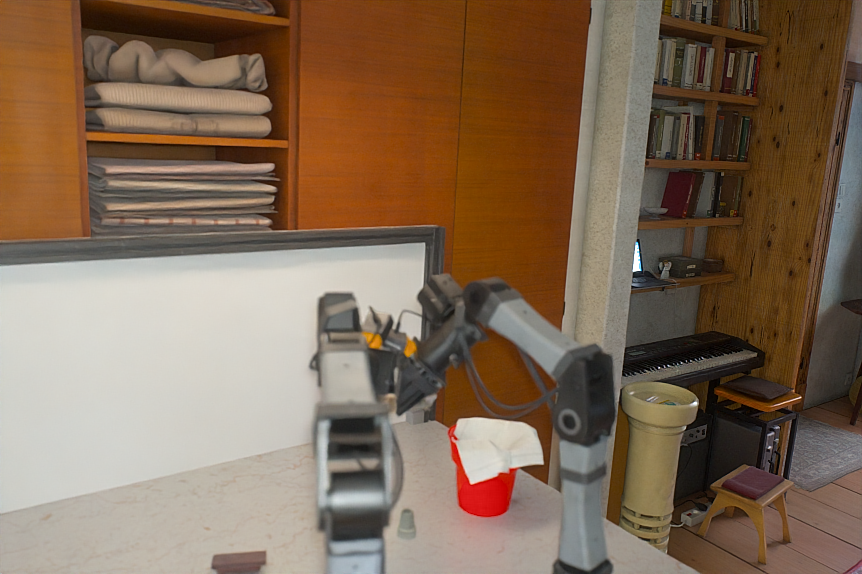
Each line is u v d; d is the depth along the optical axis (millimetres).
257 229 1834
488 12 2055
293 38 1760
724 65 3431
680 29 3185
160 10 1605
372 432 789
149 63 1691
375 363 1116
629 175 2345
